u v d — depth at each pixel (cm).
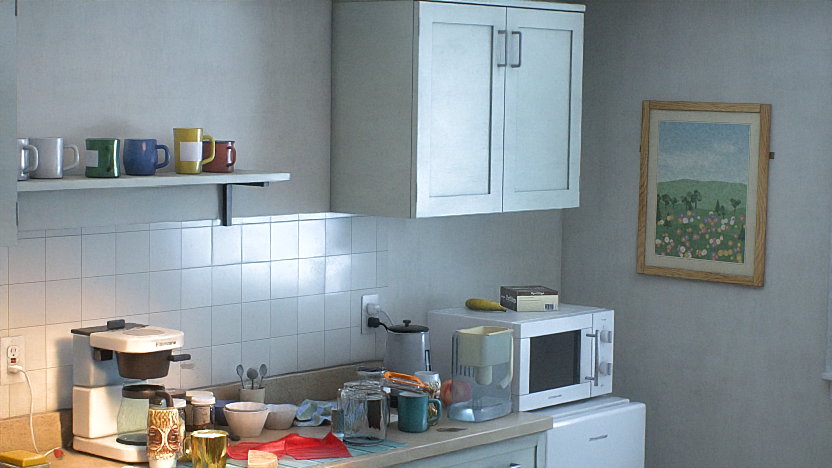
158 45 438.2
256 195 467.6
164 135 441.8
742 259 526.0
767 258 521.8
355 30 478.2
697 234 536.3
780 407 521.7
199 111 450.1
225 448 393.1
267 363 474.6
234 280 463.1
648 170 547.2
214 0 451.3
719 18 528.3
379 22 472.0
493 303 503.5
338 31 482.7
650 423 554.0
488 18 484.4
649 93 547.1
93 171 407.2
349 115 481.6
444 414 471.2
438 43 470.1
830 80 504.3
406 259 515.7
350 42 479.8
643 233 549.0
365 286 502.3
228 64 456.6
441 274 528.4
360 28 476.9
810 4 507.3
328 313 491.4
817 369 512.5
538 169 507.9
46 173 399.2
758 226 520.7
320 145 484.8
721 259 531.0
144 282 439.7
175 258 446.9
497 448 456.7
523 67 499.1
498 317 493.2
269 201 471.4
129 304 436.5
